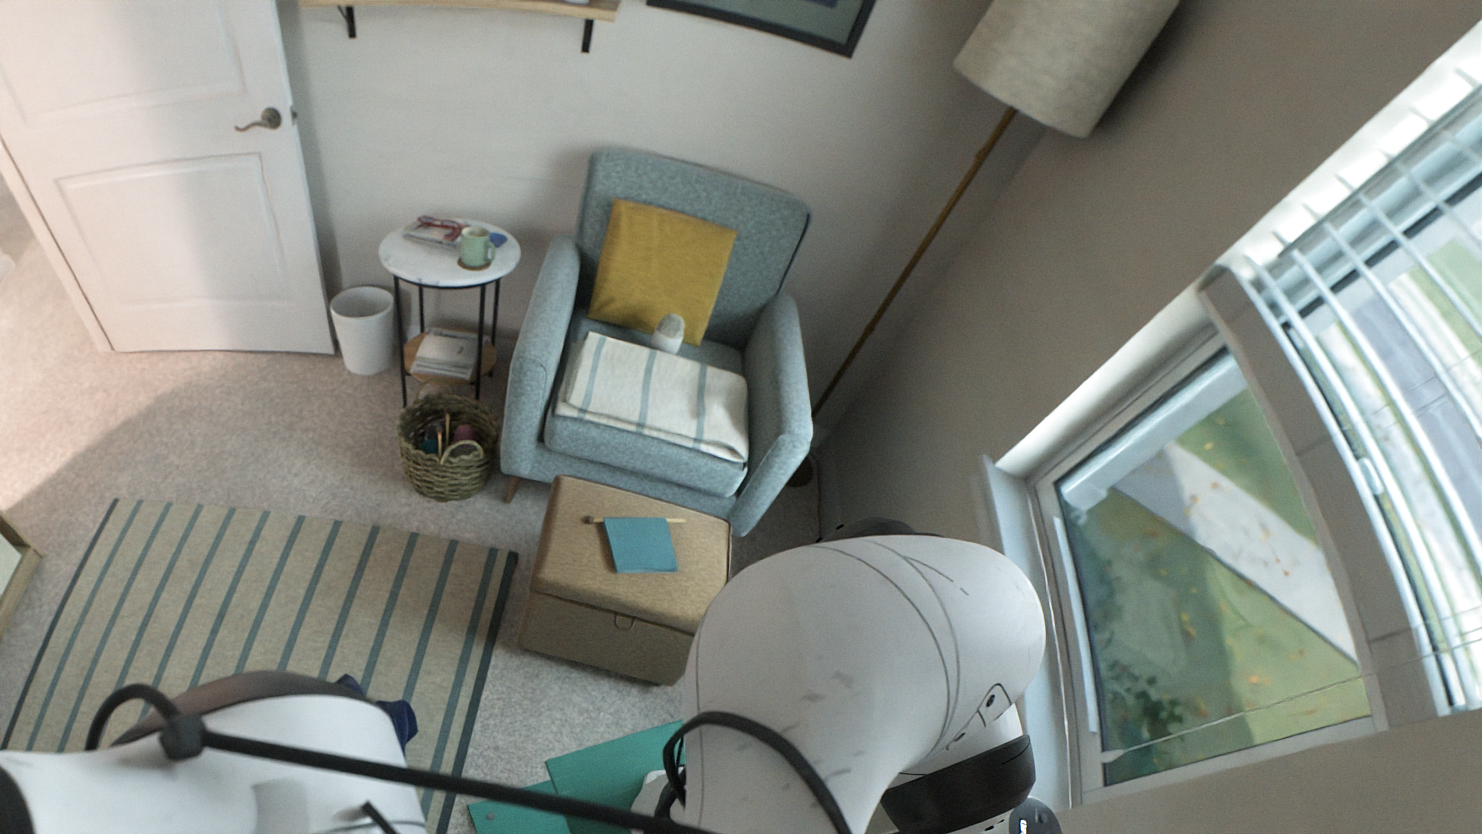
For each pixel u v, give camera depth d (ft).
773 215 3.343
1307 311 1.050
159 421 6.173
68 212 4.257
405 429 5.361
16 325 6.861
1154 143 1.311
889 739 0.568
